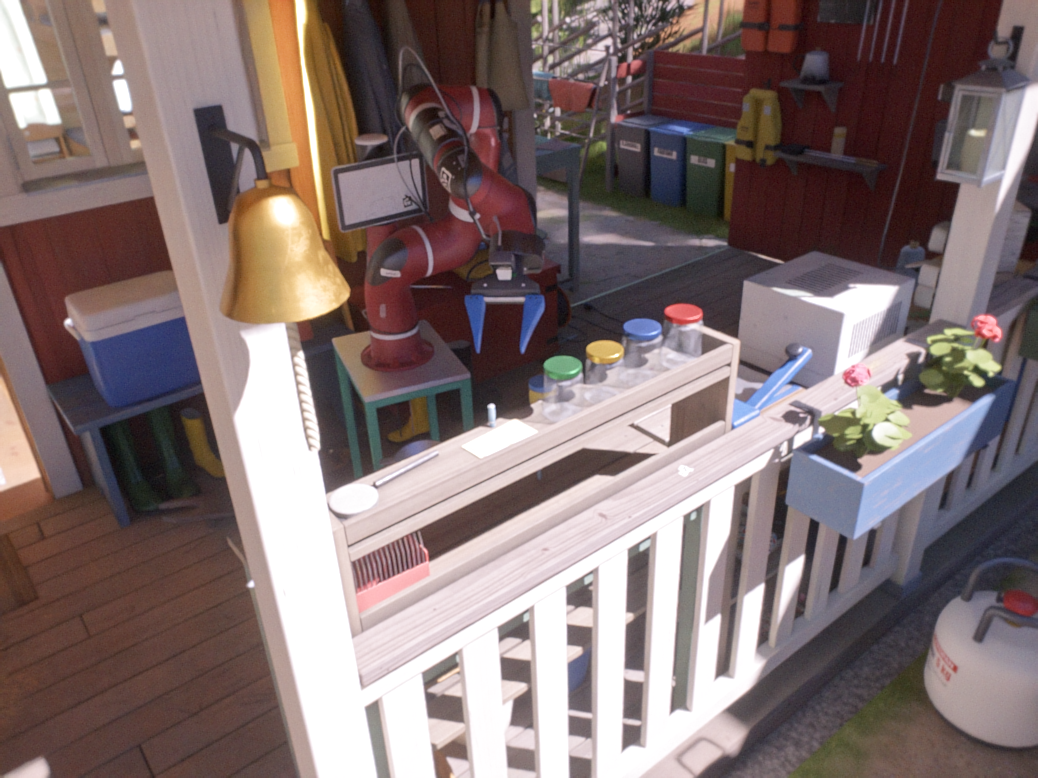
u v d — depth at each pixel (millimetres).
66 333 2974
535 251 1579
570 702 2209
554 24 7055
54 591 2692
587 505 1496
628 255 5107
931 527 2529
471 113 1886
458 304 3441
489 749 1517
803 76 4208
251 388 915
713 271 4811
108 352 2710
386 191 2128
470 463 1286
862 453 1722
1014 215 2357
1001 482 2752
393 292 2182
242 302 735
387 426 3481
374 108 3063
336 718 1188
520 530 1410
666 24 6083
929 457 1750
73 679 2366
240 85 792
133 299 2735
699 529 1815
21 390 2925
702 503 1733
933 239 2057
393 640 1233
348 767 1242
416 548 1392
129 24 735
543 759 1645
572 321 4305
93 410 2795
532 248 1583
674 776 2007
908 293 2086
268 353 912
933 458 1766
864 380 1636
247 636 2474
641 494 1515
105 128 2807
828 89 4150
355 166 2055
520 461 1342
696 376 1558
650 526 1557
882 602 2473
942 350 1837
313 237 745
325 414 3593
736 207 4984
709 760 2041
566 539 1415
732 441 1653
